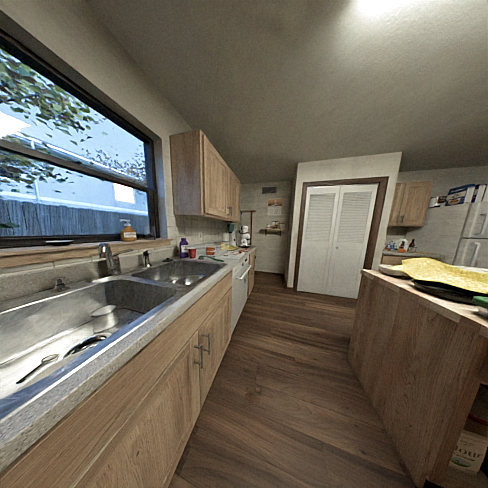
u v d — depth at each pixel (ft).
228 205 4.891
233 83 2.757
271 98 3.050
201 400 2.023
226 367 2.967
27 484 0.553
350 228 5.807
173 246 3.640
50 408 0.574
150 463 1.169
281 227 8.016
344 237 5.922
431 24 1.917
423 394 1.618
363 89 2.810
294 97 3.014
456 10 1.792
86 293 1.703
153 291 1.837
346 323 4.499
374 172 5.208
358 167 5.326
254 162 5.958
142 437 1.073
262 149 4.985
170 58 2.376
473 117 3.410
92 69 1.901
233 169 6.705
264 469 1.714
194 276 2.824
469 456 1.472
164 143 3.142
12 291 1.397
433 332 1.562
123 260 2.403
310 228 6.298
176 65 2.476
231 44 2.177
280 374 2.851
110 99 2.149
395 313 2.055
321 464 1.761
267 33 2.045
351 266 5.987
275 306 5.401
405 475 1.696
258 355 3.271
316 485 1.614
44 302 1.393
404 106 3.162
